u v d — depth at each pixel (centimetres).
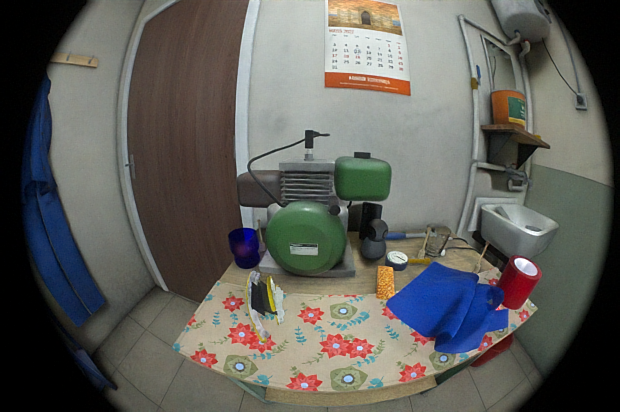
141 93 54.6
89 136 38.8
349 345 22.9
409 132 57.3
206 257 77.1
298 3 44.3
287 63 52.7
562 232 26.6
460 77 48.6
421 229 67.2
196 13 43.4
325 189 39.9
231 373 15.3
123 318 47.9
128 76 49.5
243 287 36.3
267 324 27.0
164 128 60.1
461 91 50.4
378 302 32.7
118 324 40.9
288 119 58.4
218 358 17.4
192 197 68.3
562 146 26.6
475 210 61.6
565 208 26.3
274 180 40.5
